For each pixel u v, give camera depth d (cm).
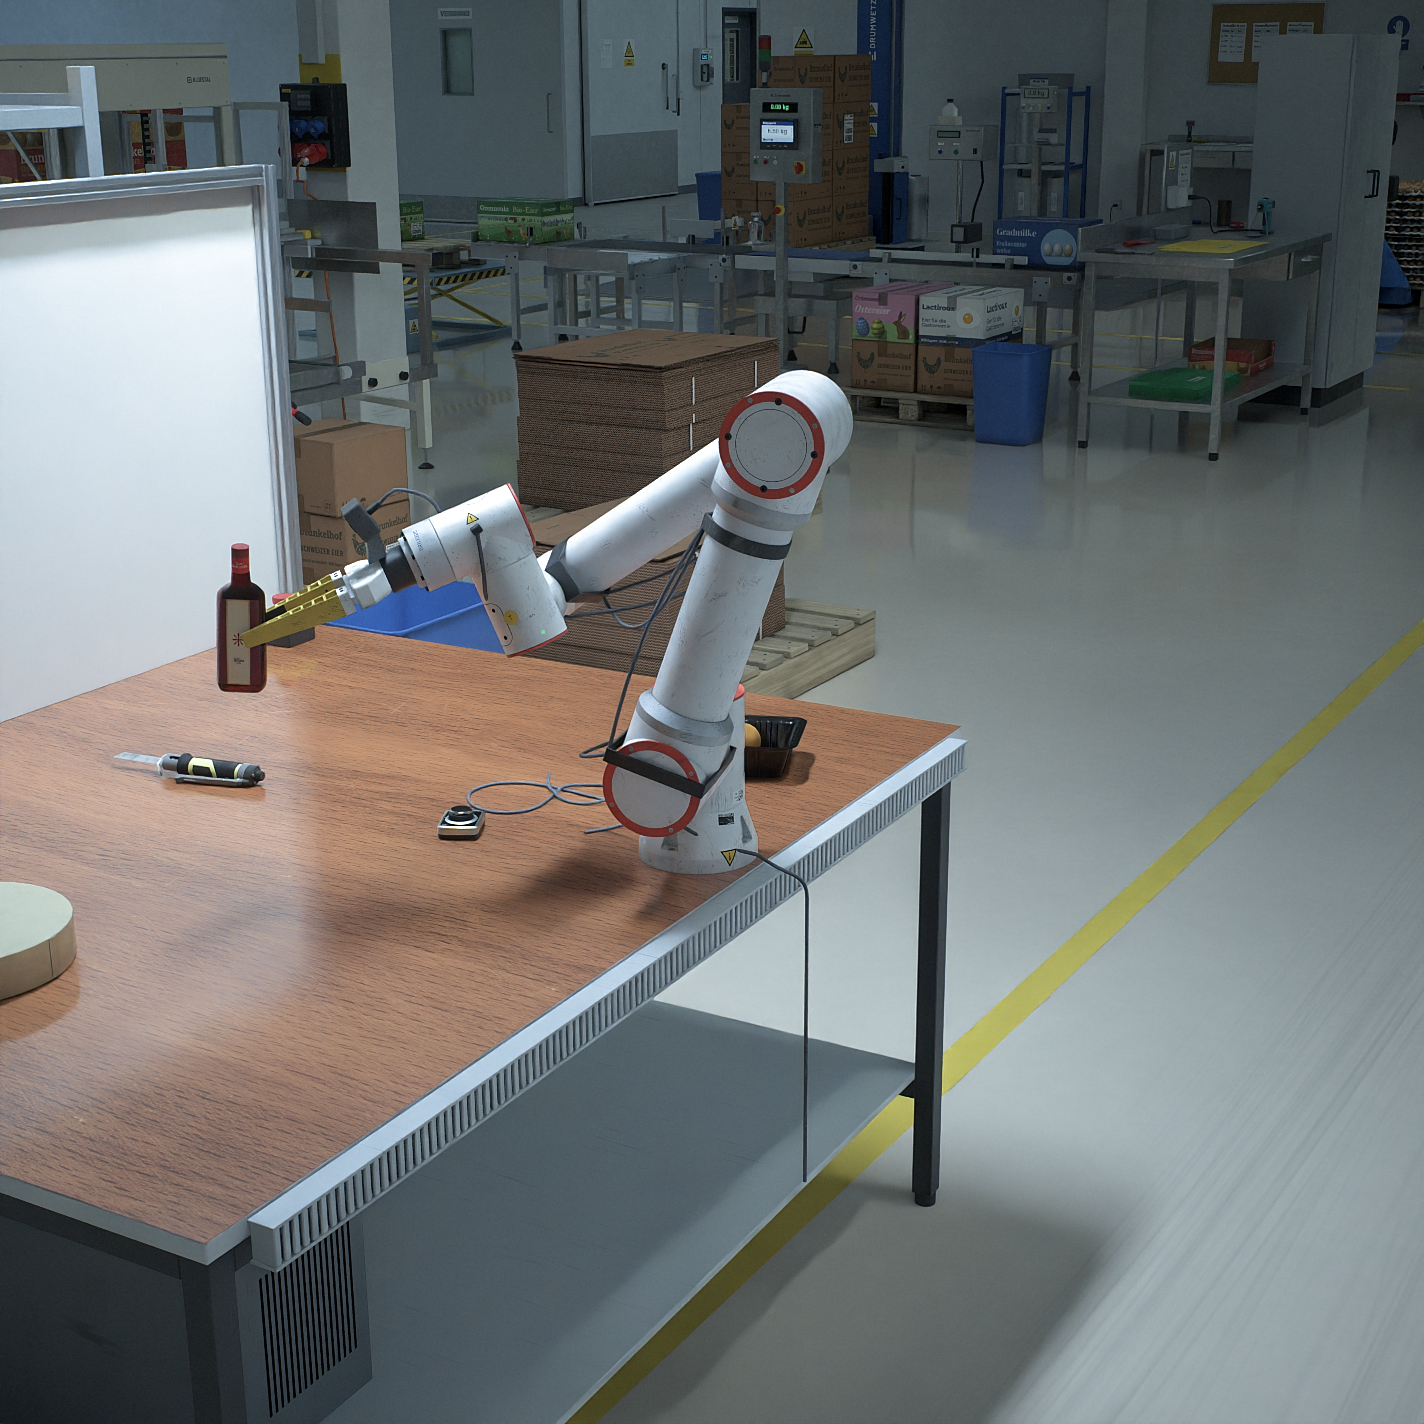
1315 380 1042.7
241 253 349.1
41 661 323.9
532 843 269.2
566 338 1301.6
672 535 251.5
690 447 752.4
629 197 2398.8
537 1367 256.8
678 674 239.6
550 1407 249.3
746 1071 329.9
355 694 331.1
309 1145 196.0
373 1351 260.2
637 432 739.8
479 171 2115.1
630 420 741.1
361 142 948.3
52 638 325.2
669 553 554.3
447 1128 204.5
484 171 2111.9
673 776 241.2
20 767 298.9
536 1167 302.3
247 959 235.8
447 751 304.2
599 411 746.1
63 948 232.5
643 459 740.9
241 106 932.4
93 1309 232.5
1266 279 972.5
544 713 321.0
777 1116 316.1
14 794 288.1
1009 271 1087.2
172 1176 190.8
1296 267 970.7
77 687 331.2
